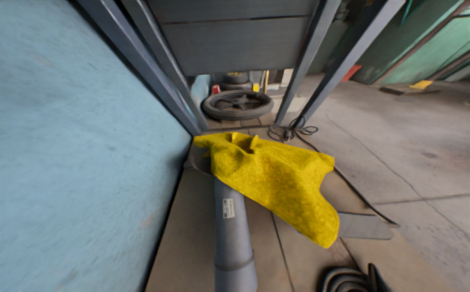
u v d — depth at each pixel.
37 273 0.109
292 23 0.283
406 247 0.214
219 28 0.280
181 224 0.258
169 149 0.346
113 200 0.181
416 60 1.354
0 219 0.096
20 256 0.102
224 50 0.323
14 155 0.106
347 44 0.246
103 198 0.168
